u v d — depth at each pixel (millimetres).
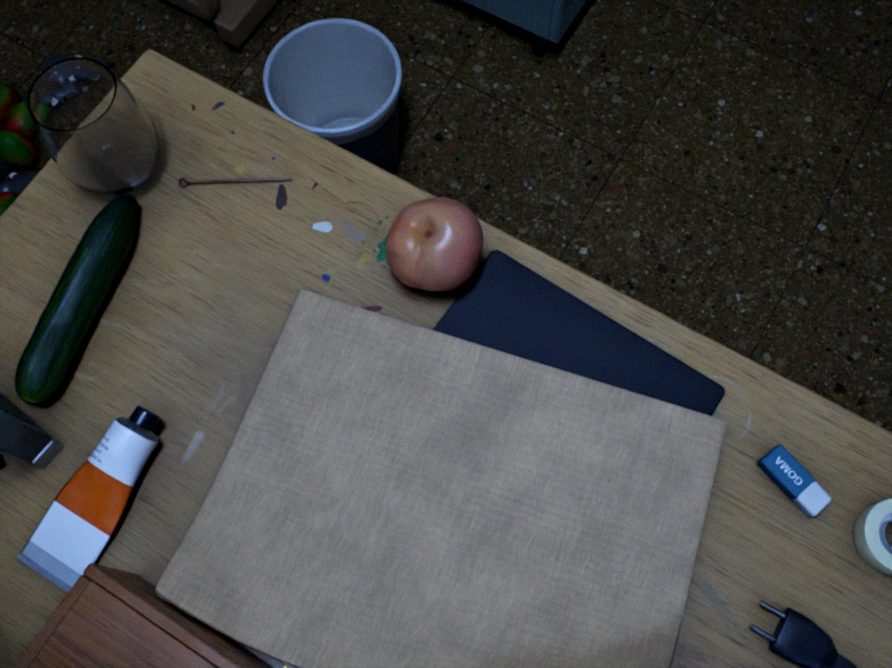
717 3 1803
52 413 674
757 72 1737
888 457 644
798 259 1584
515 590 609
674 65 1749
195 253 722
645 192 1643
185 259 720
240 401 674
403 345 679
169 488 650
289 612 604
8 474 657
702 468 637
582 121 1705
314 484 640
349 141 1434
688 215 1623
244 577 612
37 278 718
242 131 765
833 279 1567
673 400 661
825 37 1764
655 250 1598
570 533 622
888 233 1598
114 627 533
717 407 662
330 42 1518
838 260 1581
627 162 1668
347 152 755
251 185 745
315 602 609
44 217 739
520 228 1622
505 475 639
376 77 1572
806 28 1774
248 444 656
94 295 681
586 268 1588
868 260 1579
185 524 640
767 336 1530
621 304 695
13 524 643
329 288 707
